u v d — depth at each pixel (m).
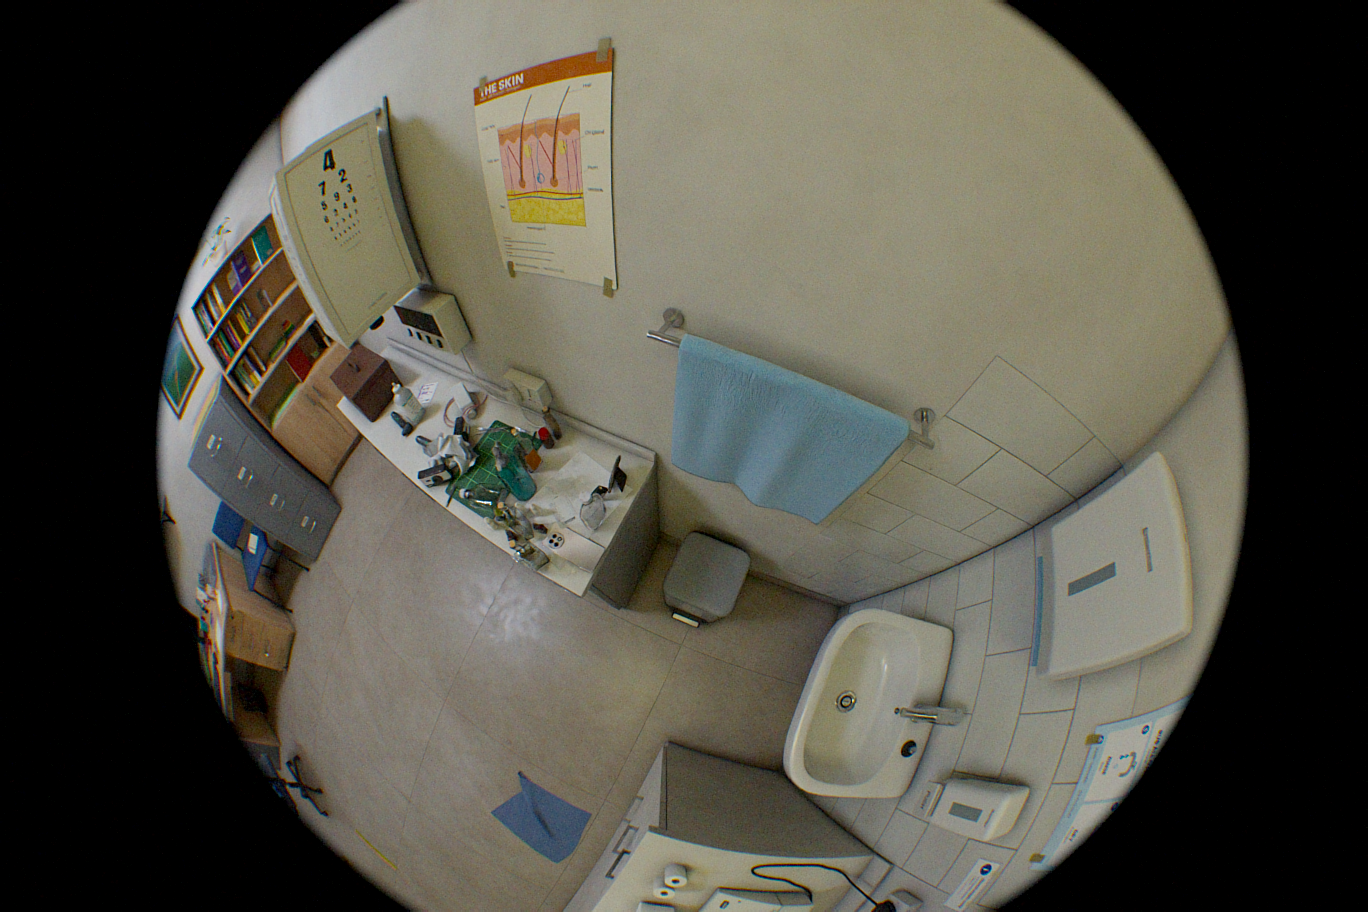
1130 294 0.138
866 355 0.467
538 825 0.754
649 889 0.270
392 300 0.539
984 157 0.171
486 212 0.466
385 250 0.448
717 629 1.429
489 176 0.391
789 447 0.583
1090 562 0.270
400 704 0.927
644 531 1.219
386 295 0.516
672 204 0.386
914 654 0.665
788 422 0.546
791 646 1.404
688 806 0.560
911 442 0.558
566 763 0.997
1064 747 0.153
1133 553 0.178
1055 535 0.380
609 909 0.201
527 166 0.369
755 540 1.208
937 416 0.487
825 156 0.266
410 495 1.561
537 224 0.468
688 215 0.394
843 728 0.655
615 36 0.171
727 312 0.509
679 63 0.206
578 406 0.931
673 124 0.284
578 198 0.409
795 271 0.409
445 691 1.056
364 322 0.484
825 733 0.648
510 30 0.131
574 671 1.252
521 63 0.198
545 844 0.685
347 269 0.372
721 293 0.484
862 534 0.888
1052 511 0.486
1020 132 0.114
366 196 0.310
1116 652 0.137
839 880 0.271
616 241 0.464
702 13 0.134
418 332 0.785
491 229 0.501
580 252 0.498
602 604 1.436
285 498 0.896
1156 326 0.119
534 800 0.839
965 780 0.294
